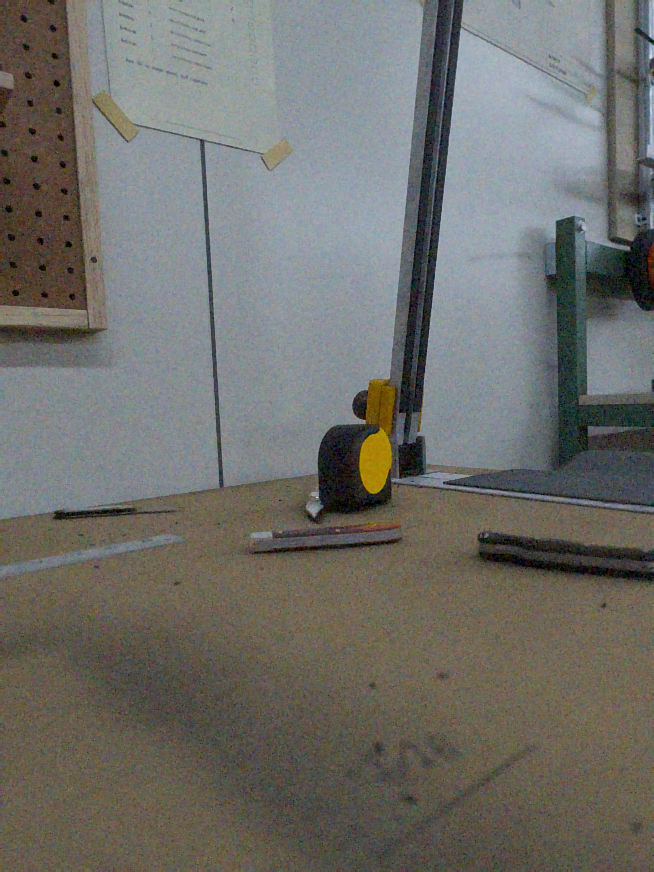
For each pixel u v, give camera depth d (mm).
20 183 554
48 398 598
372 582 324
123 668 231
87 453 623
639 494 517
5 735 187
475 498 564
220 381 718
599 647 231
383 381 710
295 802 150
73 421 613
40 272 566
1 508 574
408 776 158
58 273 576
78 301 589
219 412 720
